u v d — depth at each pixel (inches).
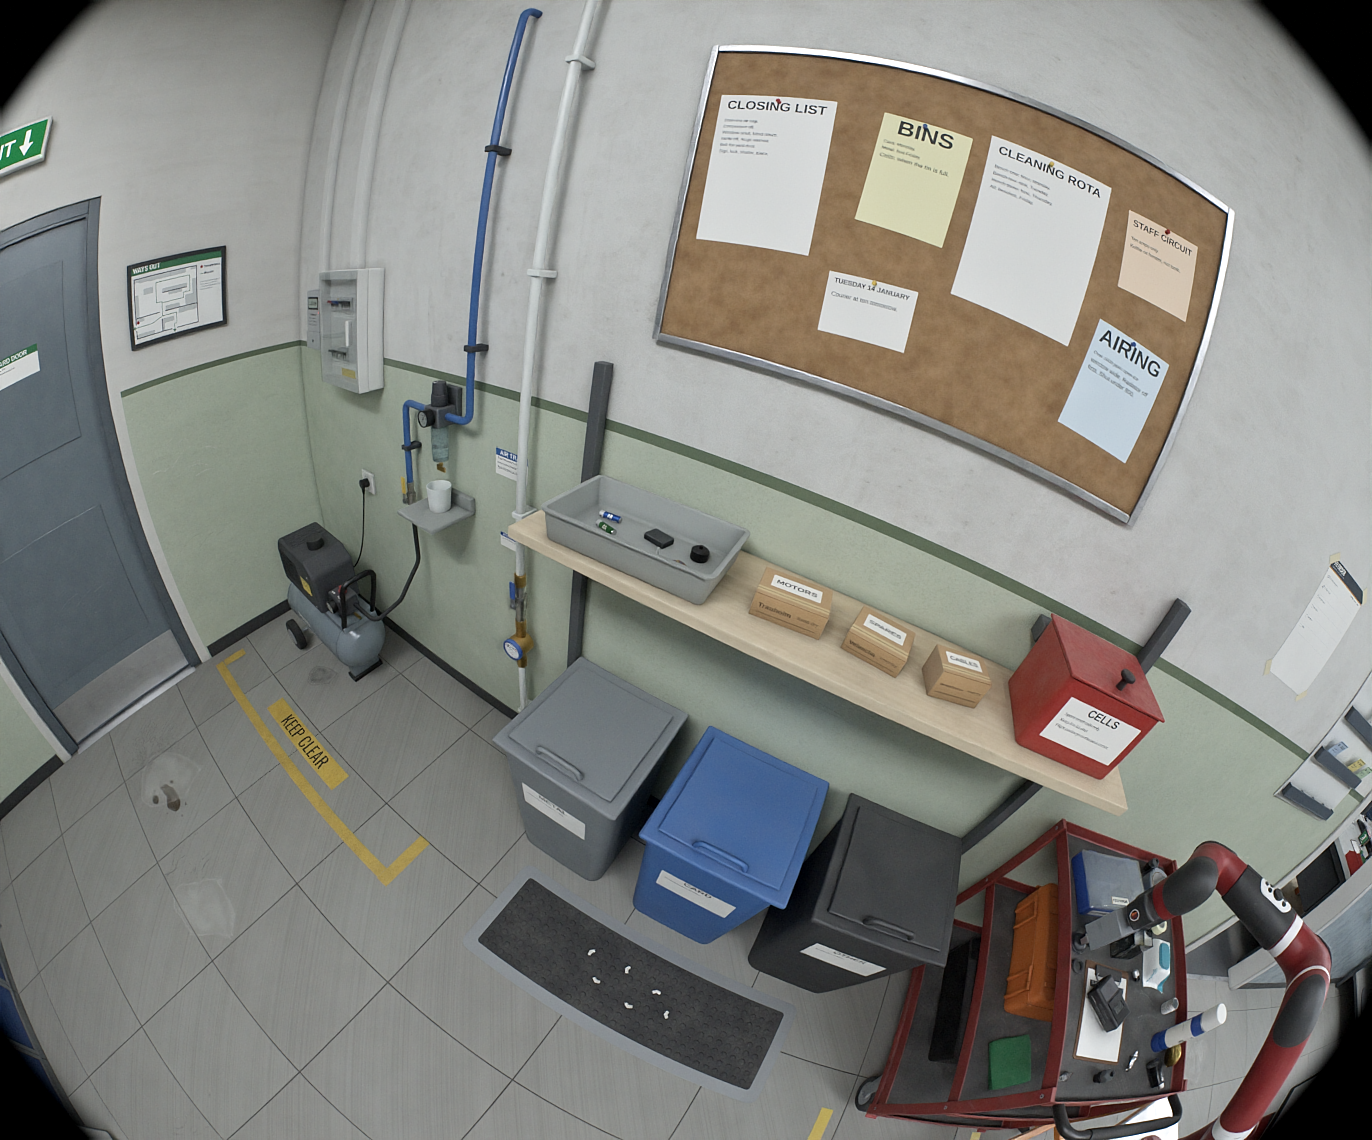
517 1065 31.17
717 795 40.92
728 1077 33.19
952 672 26.62
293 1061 21.55
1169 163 11.22
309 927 36.23
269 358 55.38
